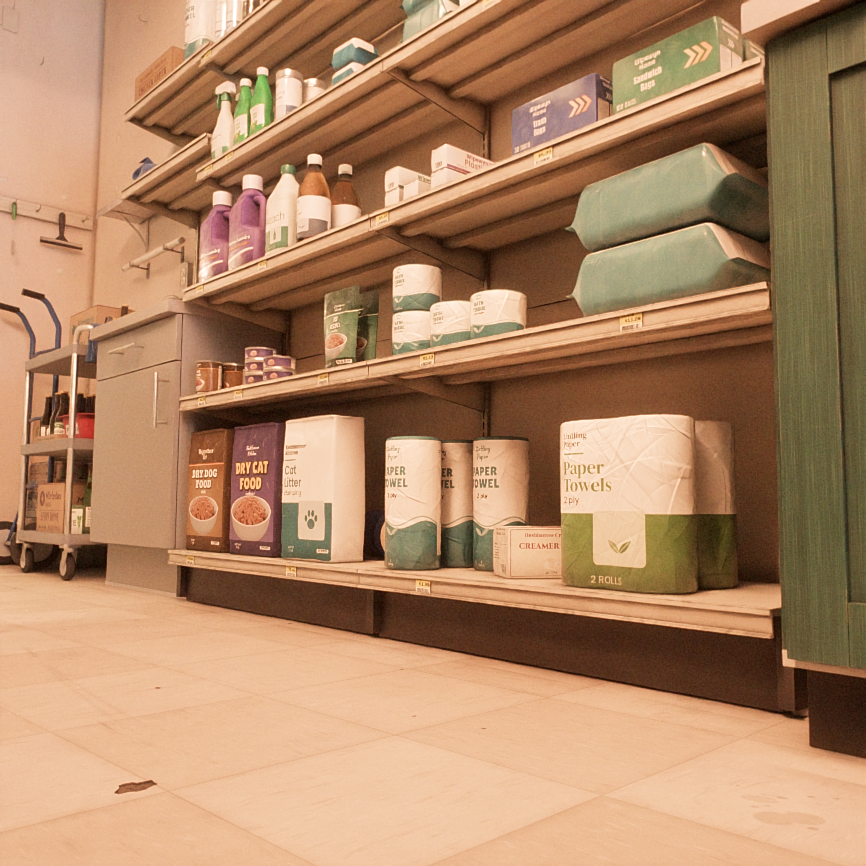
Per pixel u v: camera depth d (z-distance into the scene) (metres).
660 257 1.356
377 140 2.379
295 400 2.472
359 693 1.293
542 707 1.210
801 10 0.993
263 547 2.182
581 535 1.415
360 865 0.676
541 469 1.964
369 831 0.747
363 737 1.048
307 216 2.145
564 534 1.447
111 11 4.389
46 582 3.062
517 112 1.614
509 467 1.764
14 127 4.123
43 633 1.867
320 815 0.784
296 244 2.112
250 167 2.530
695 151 1.325
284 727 1.093
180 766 0.928
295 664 1.524
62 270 4.233
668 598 1.262
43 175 4.200
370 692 1.300
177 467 2.550
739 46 1.347
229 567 2.229
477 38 1.825
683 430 1.339
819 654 0.950
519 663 1.547
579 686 1.353
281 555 2.115
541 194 1.739
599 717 1.155
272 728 1.088
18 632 1.879
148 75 3.103
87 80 4.378
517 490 1.766
